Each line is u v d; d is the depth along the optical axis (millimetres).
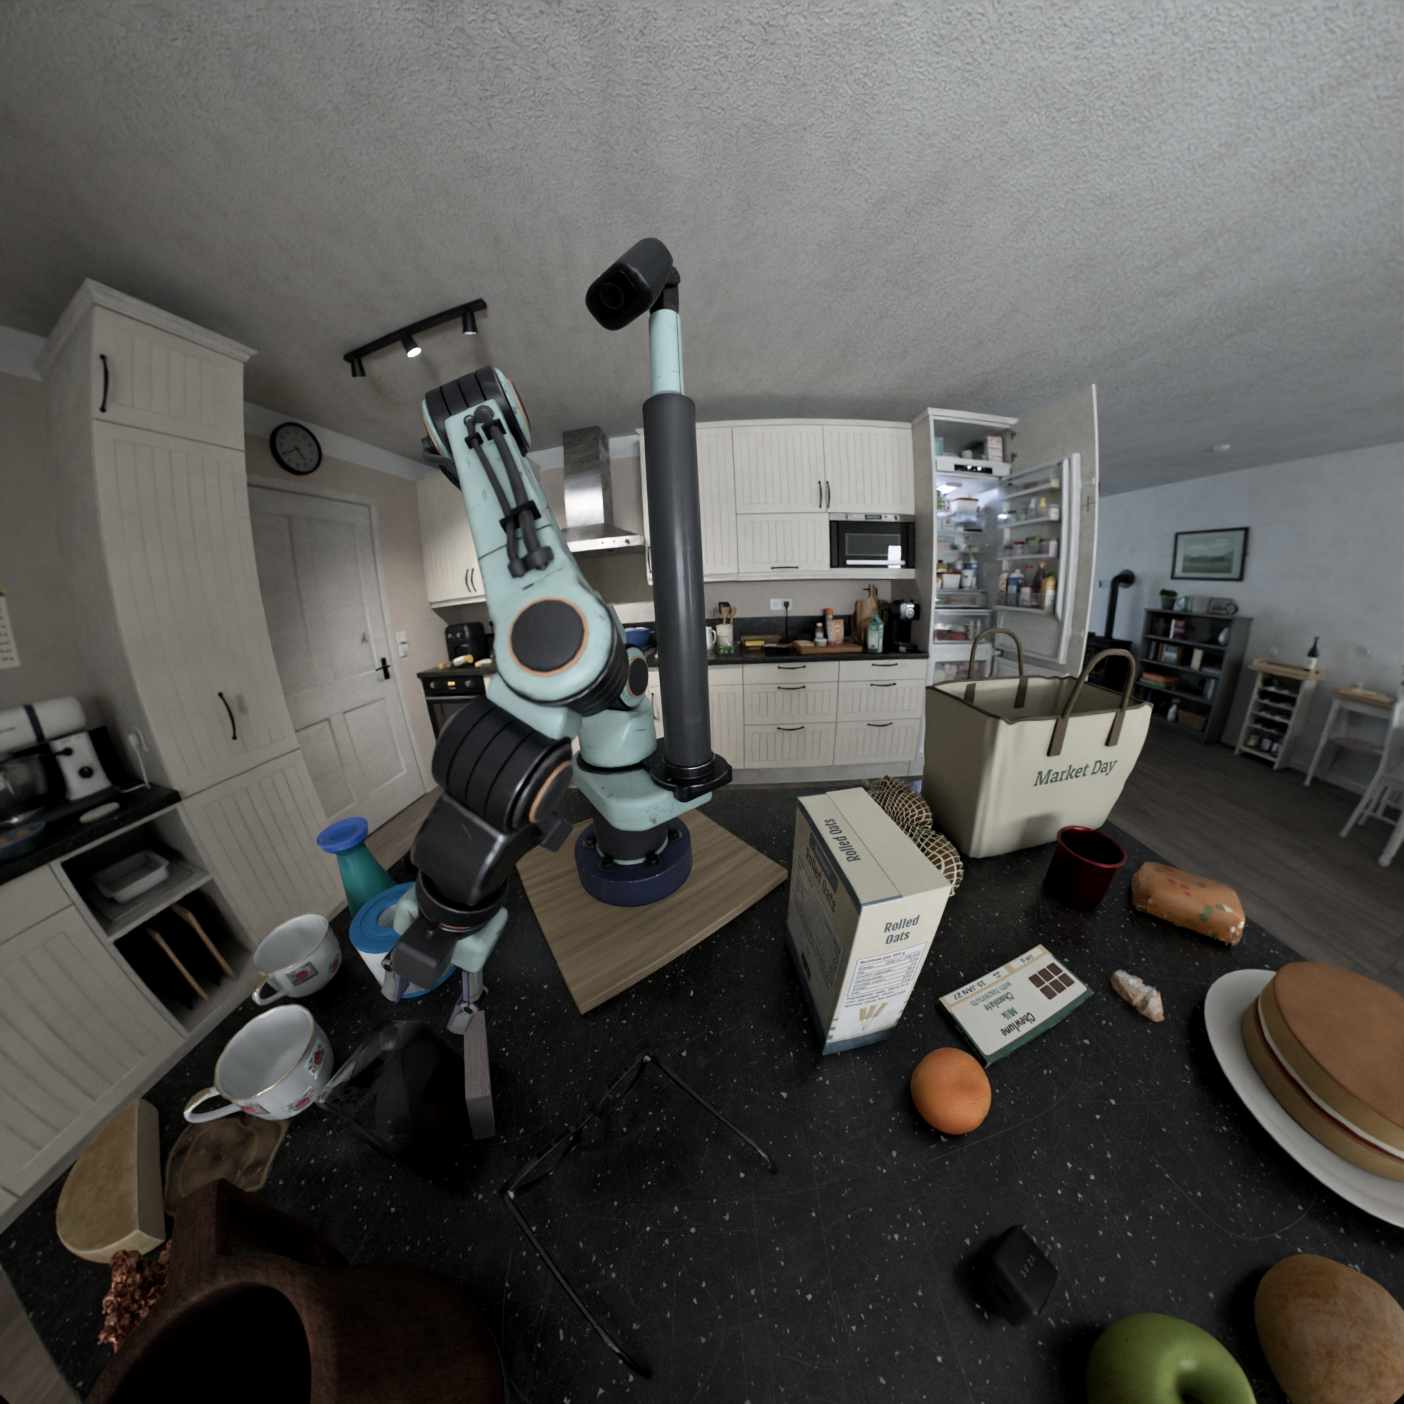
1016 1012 238
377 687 2017
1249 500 1610
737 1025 287
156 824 698
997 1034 225
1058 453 1408
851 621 2616
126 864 585
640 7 238
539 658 124
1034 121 339
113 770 654
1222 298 547
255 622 917
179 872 654
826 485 2088
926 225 703
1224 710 1947
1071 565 1428
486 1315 80
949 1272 92
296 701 1462
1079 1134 138
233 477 780
